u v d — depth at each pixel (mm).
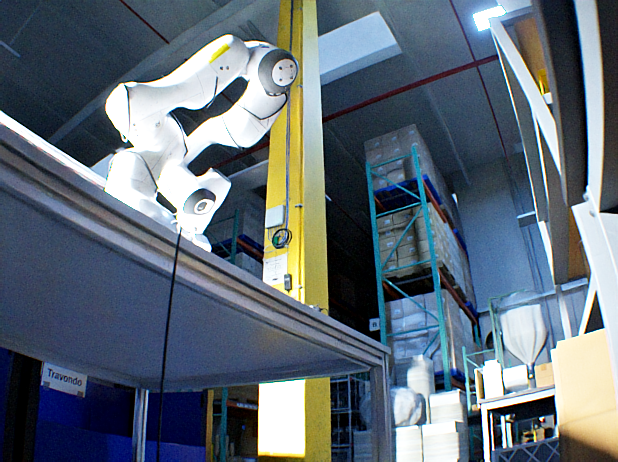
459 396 4258
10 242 704
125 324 1120
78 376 2518
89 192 575
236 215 10082
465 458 4004
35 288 912
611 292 560
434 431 3743
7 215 618
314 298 3203
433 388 4774
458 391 4241
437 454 3613
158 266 672
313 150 3945
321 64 9188
